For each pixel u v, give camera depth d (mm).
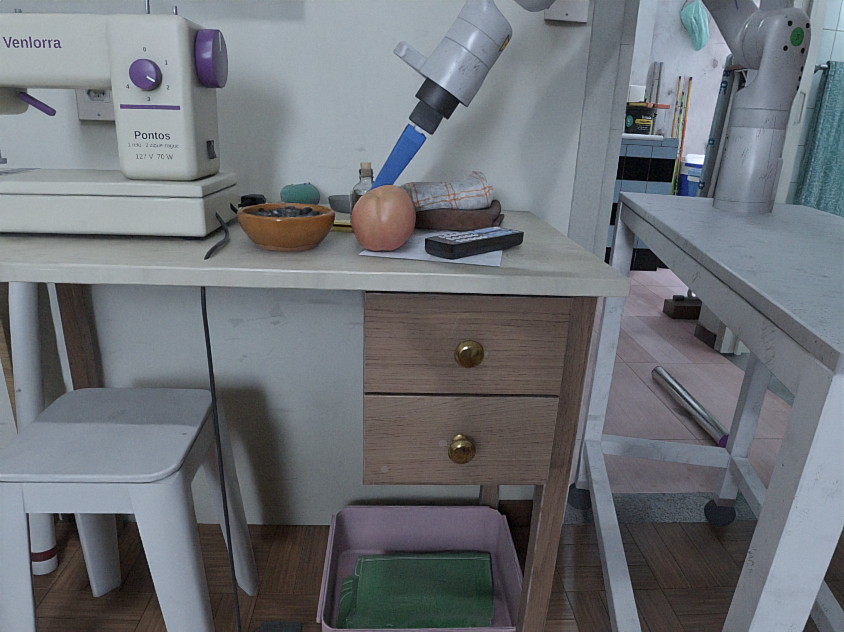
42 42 658
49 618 1020
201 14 951
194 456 817
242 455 1242
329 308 1140
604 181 1085
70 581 1108
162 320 1130
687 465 1613
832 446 358
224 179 782
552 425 705
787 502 384
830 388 348
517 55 1001
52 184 676
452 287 617
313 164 1045
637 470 1581
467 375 676
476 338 660
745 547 1290
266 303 1129
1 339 1079
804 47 874
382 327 650
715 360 2380
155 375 1168
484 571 1181
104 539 1040
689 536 1323
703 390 2094
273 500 1286
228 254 655
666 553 1267
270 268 603
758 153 923
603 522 1051
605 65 1005
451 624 984
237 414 1208
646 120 3952
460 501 1313
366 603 1064
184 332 1140
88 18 655
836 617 844
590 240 1112
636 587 1167
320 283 608
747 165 934
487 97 1022
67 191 680
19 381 1051
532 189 1082
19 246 654
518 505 1316
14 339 1041
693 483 1529
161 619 1038
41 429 806
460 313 649
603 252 1132
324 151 1039
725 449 1311
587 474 1246
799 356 393
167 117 682
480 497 1255
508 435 706
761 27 875
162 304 1119
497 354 669
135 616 1040
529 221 972
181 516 746
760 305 461
